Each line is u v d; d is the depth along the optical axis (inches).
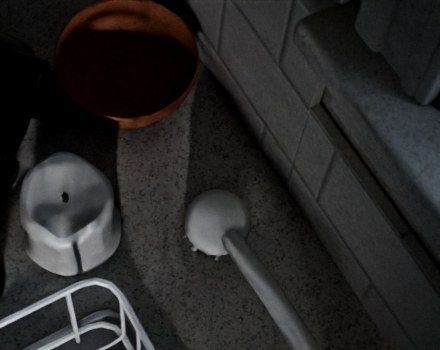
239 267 26.17
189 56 29.13
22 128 28.12
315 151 25.55
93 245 25.99
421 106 19.54
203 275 27.70
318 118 24.49
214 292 27.47
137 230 28.31
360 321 27.11
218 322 27.08
